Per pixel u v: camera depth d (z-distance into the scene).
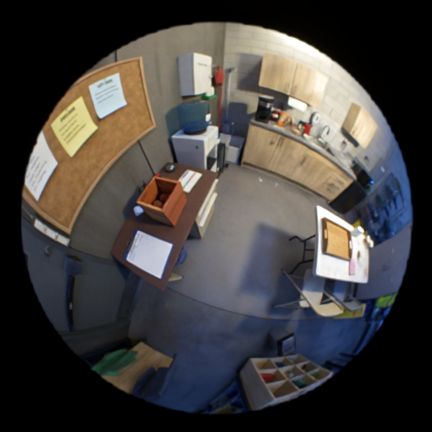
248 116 1.548
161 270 0.610
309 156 1.249
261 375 0.376
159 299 1.115
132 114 0.415
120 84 0.183
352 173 0.971
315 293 0.772
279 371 0.360
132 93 0.302
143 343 0.708
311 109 0.908
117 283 0.793
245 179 1.887
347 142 0.906
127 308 0.936
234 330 0.982
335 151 1.136
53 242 0.168
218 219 1.573
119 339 0.597
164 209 0.556
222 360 0.759
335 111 0.642
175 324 0.990
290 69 0.398
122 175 0.600
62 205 0.222
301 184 1.805
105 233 0.579
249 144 1.545
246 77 0.889
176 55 0.244
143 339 0.796
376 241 1.311
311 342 0.714
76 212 0.319
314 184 1.589
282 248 1.417
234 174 1.927
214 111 1.405
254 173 1.960
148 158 0.771
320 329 0.801
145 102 0.434
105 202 0.531
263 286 1.218
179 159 1.059
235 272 1.295
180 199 0.698
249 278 1.264
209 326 1.006
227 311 1.095
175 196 0.625
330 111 0.711
